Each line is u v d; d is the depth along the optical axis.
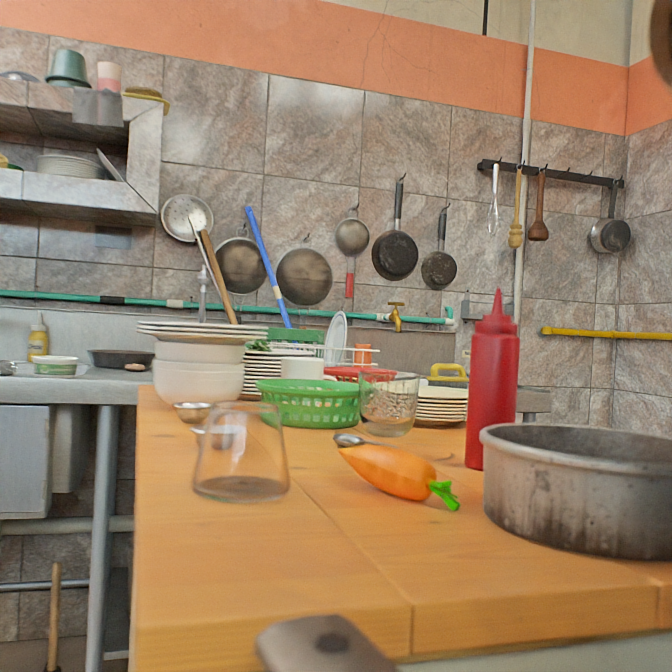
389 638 0.349
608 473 0.437
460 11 2.505
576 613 0.386
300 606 0.341
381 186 2.362
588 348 2.651
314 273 2.295
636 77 2.633
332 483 0.622
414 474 0.561
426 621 0.356
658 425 2.431
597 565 0.431
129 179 1.816
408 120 2.387
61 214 1.952
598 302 2.660
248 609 0.334
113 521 1.993
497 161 2.388
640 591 0.400
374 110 2.346
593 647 0.404
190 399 1.035
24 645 2.008
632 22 2.671
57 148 2.033
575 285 2.625
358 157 2.333
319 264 2.299
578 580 0.402
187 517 0.486
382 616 0.347
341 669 0.242
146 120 1.826
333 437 0.819
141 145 1.824
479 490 0.626
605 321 2.673
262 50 2.227
